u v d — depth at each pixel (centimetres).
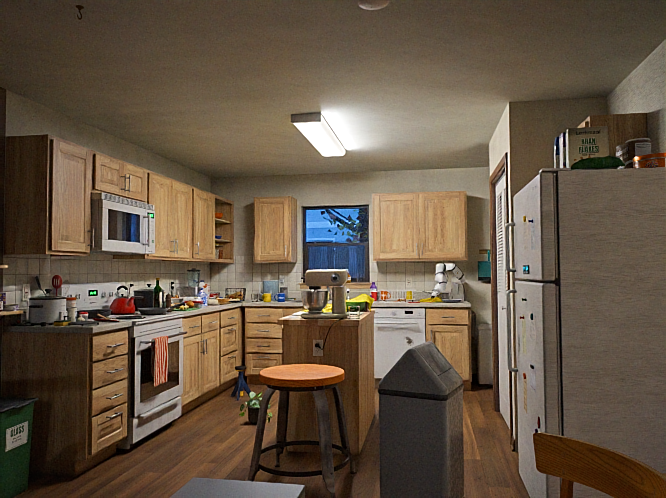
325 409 300.6
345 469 343.4
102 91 357.3
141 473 338.7
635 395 228.3
